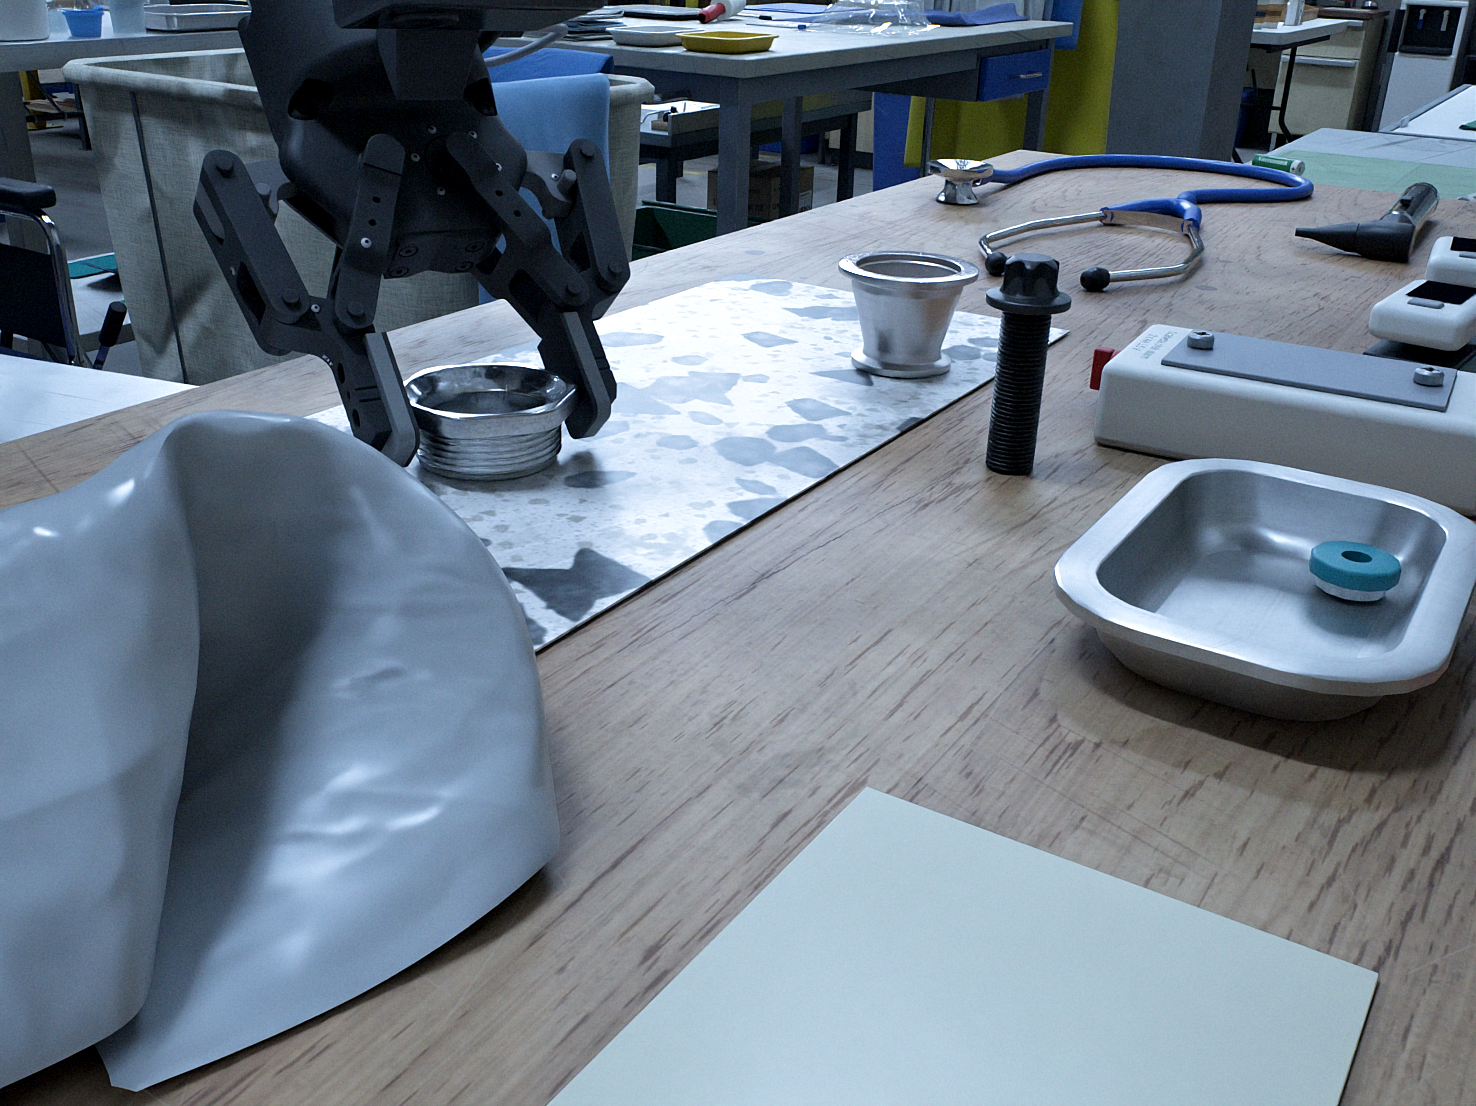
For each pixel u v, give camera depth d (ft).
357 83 1.470
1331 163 4.588
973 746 1.012
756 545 1.325
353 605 0.887
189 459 0.823
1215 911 0.850
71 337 6.042
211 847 0.821
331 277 1.492
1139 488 1.293
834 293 2.212
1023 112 13.504
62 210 17.046
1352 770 0.999
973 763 0.992
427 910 0.790
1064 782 0.973
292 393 1.693
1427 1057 0.744
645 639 1.146
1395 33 14.679
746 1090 0.701
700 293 2.185
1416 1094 0.720
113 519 0.751
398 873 0.800
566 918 0.825
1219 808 0.950
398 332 1.950
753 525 1.369
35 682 0.701
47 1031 0.655
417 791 0.830
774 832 0.909
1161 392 1.551
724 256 2.455
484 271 1.578
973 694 1.081
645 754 0.989
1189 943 0.814
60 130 22.845
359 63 1.445
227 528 0.877
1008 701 1.073
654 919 0.827
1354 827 0.935
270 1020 0.729
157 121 6.587
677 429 1.601
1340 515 1.311
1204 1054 0.734
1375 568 1.218
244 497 0.871
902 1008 0.758
